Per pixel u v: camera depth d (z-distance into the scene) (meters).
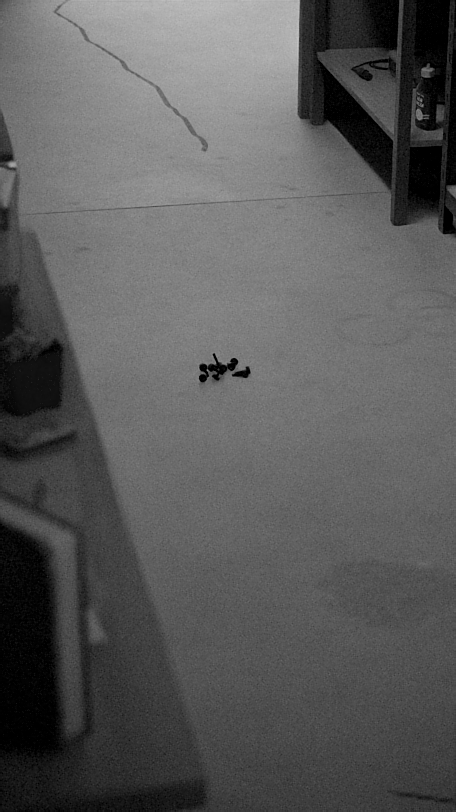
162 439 3.475
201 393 3.663
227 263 4.304
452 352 3.886
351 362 3.822
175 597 2.970
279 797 2.515
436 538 3.171
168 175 4.862
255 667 2.797
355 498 3.291
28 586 1.287
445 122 4.430
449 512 3.256
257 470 3.375
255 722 2.669
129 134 5.170
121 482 3.315
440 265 4.339
